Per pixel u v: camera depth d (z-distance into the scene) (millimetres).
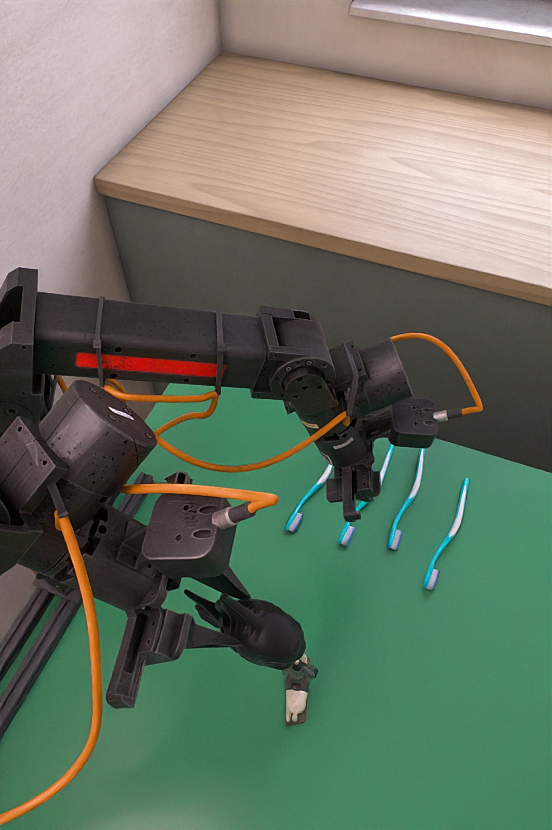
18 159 1111
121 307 511
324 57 1588
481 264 1148
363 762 711
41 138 1149
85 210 1333
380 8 1437
